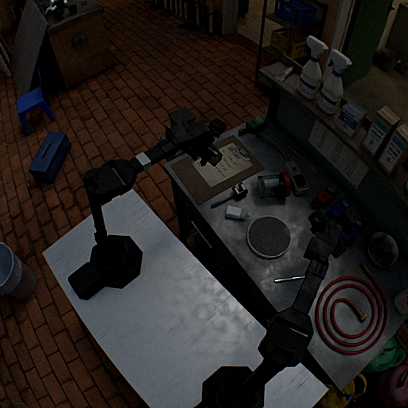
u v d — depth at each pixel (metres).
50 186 2.251
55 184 2.261
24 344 1.610
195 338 0.946
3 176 2.319
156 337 0.945
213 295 1.022
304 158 1.268
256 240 1.067
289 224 1.115
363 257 1.041
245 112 2.649
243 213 1.116
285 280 1.000
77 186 2.247
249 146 1.307
